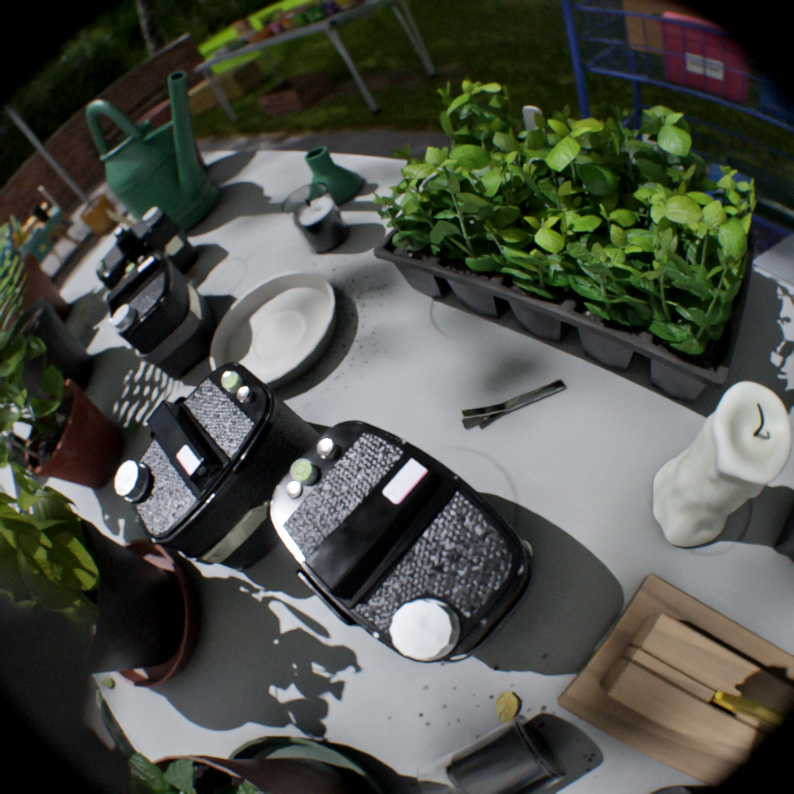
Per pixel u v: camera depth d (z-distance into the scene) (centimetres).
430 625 16.0
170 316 38.6
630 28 70.8
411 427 32.5
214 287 50.4
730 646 16.9
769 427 14.3
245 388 26.3
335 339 39.1
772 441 14.0
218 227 58.7
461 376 33.2
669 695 14.4
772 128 127.0
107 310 60.4
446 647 16.1
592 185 23.7
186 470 23.5
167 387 44.3
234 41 223.0
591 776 17.0
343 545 18.4
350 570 17.8
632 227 24.3
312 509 21.5
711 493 16.6
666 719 13.8
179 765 14.4
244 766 15.4
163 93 430.0
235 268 50.8
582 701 18.7
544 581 24.5
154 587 27.9
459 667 23.4
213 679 27.1
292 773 17.5
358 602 18.5
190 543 25.0
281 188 58.1
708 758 13.7
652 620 17.7
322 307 41.2
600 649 20.0
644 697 14.9
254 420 25.5
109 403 47.4
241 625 28.8
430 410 32.7
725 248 16.1
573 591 23.5
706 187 22.2
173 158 52.7
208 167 76.4
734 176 77.0
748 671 13.2
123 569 25.2
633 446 26.5
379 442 22.1
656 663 15.6
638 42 73.4
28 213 408.8
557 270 25.2
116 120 44.9
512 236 25.5
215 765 14.4
